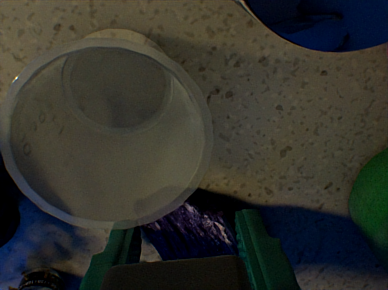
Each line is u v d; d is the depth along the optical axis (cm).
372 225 21.1
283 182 23.2
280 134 22.2
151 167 18.4
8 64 19.6
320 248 25.1
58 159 17.5
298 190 23.5
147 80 20.4
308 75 21.1
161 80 20.4
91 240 23.4
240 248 20.2
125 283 10.0
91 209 16.4
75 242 23.4
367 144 22.8
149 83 20.4
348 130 22.4
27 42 19.3
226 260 10.6
